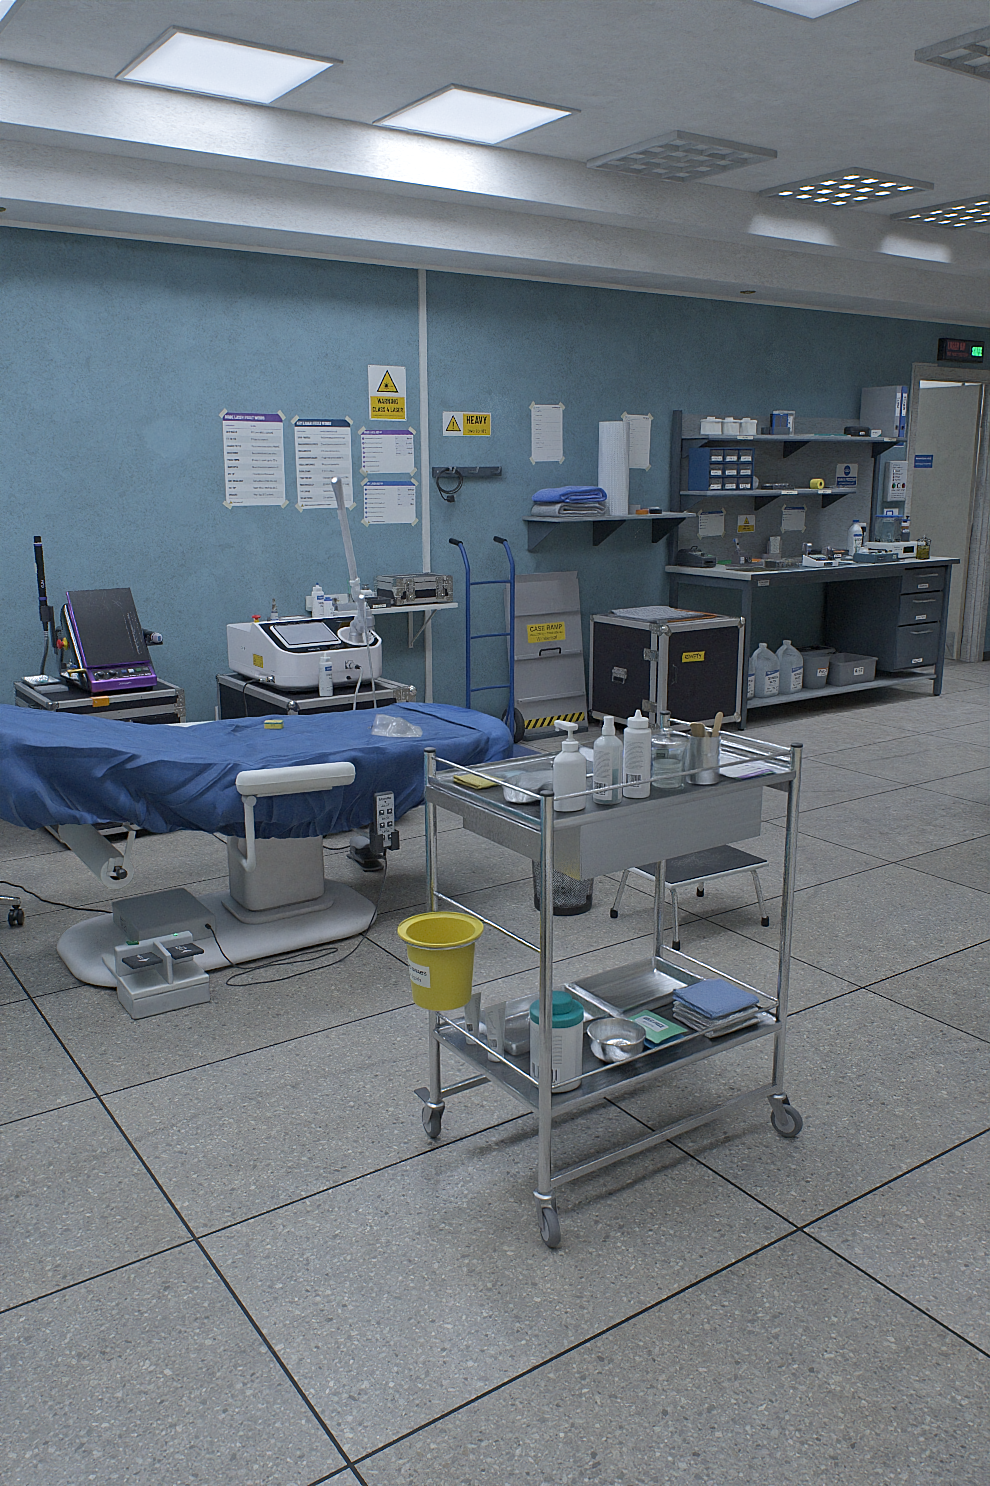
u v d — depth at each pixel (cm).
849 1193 248.0
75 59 407.2
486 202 538.7
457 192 518.7
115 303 504.9
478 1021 255.6
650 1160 259.9
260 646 489.2
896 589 741.7
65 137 430.1
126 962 327.7
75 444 506.5
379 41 390.7
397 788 377.4
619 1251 229.9
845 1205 244.1
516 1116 277.7
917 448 925.6
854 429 748.4
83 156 448.7
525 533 648.2
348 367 570.9
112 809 331.3
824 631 803.6
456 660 638.2
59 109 419.5
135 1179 253.6
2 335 482.5
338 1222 239.0
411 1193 248.4
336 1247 231.4
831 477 773.4
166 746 347.3
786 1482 177.7
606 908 407.5
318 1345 205.6
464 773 252.8
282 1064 302.1
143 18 370.0
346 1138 268.8
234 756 364.5
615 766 227.8
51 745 315.4
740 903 411.8
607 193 558.0
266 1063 302.6
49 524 506.6
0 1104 283.5
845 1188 249.7
